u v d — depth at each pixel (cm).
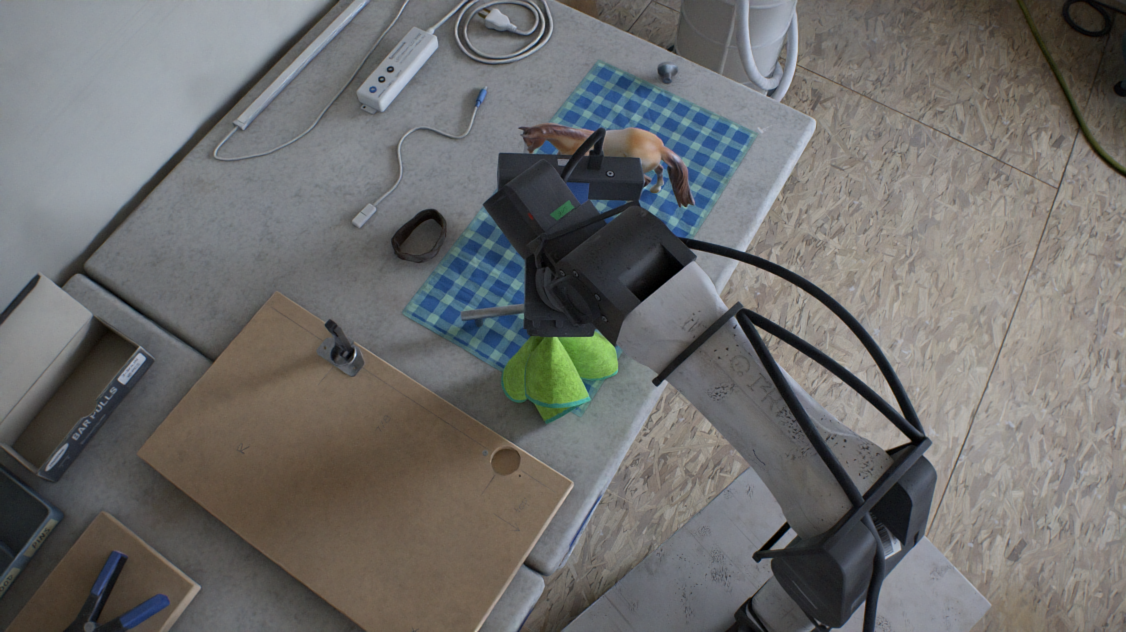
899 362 180.2
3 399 91.0
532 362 82.2
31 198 95.9
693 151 113.8
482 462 92.5
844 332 183.4
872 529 47.2
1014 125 210.2
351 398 95.7
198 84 112.2
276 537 88.5
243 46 116.4
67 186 100.1
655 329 50.7
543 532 91.0
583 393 83.0
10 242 96.1
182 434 93.5
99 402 93.3
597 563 161.0
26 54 85.9
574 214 57.9
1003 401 176.2
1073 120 211.5
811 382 178.0
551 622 156.0
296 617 86.6
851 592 48.5
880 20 226.0
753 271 190.0
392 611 85.3
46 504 88.5
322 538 88.5
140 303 103.2
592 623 87.8
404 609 85.4
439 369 99.4
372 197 110.2
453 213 109.2
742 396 49.5
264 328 99.5
